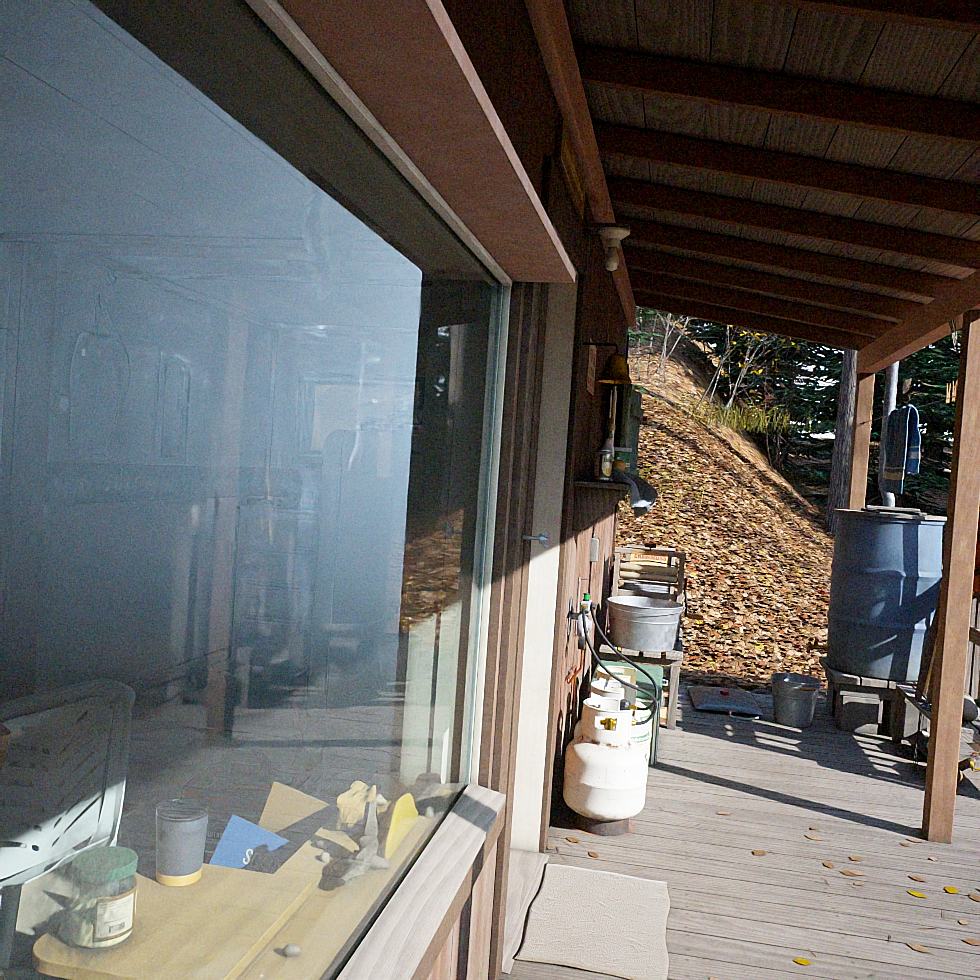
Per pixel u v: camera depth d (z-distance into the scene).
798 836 3.592
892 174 3.021
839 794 4.116
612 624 5.098
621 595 5.416
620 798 3.415
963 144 2.468
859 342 5.816
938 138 2.467
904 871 3.328
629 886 3.047
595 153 3.113
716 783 4.154
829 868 3.310
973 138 2.433
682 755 4.537
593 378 3.990
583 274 3.209
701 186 3.645
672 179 3.643
